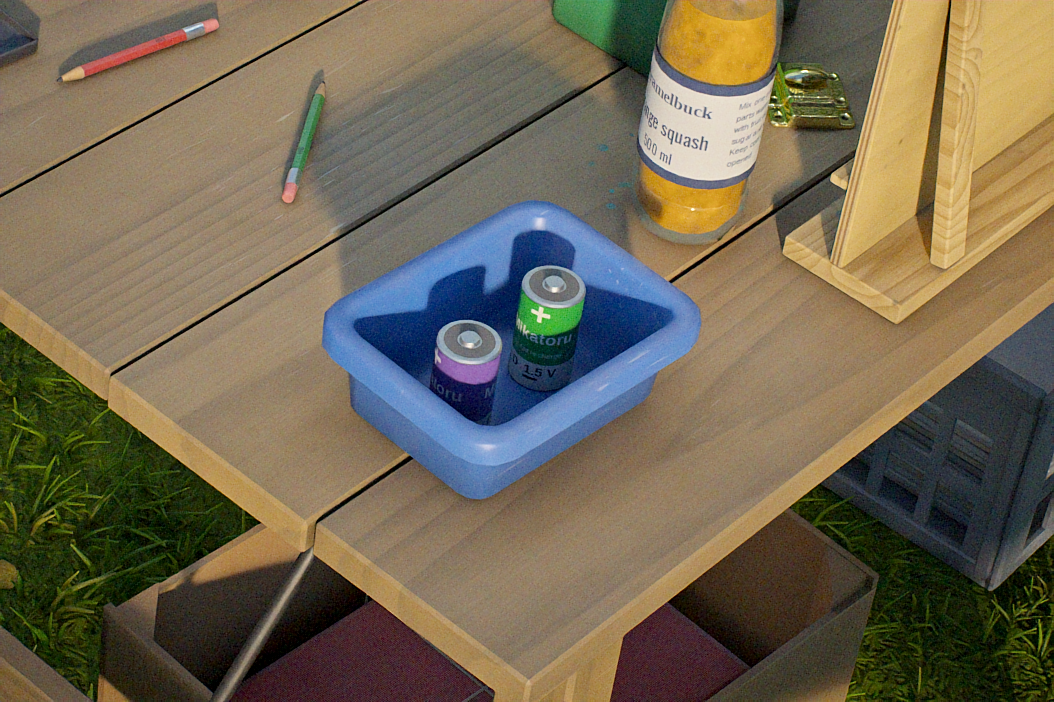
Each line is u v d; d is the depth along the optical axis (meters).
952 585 2.595
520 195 1.768
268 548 2.309
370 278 1.698
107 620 2.202
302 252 1.708
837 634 2.310
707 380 1.666
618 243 1.745
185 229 1.712
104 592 2.480
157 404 1.603
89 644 2.437
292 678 2.306
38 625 2.446
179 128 1.779
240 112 1.797
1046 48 1.800
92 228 1.703
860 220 1.714
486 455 1.526
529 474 1.595
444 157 1.787
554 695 1.672
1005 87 1.781
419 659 2.334
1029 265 1.772
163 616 2.252
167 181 1.742
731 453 1.624
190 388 1.615
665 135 1.706
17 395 2.641
